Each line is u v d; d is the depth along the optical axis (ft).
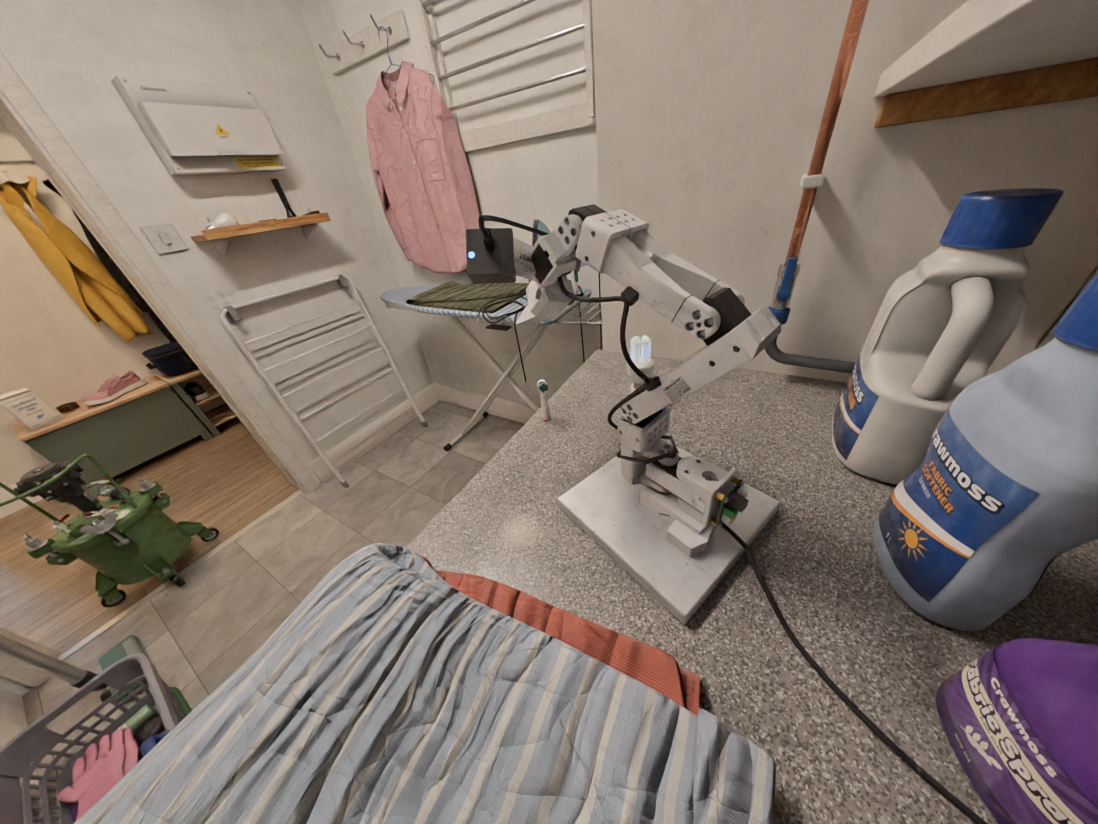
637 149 1.778
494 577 1.157
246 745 0.652
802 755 0.740
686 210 1.814
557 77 3.398
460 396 7.469
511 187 4.386
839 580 1.026
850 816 0.666
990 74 1.096
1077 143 1.150
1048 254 1.302
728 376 2.042
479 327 6.080
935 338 1.134
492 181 4.472
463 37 3.741
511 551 1.231
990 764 0.638
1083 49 0.861
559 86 3.539
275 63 4.446
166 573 4.484
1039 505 0.657
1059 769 0.539
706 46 1.459
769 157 1.545
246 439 7.518
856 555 1.082
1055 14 0.515
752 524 1.151
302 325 5.305
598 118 1.791
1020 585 0.759
